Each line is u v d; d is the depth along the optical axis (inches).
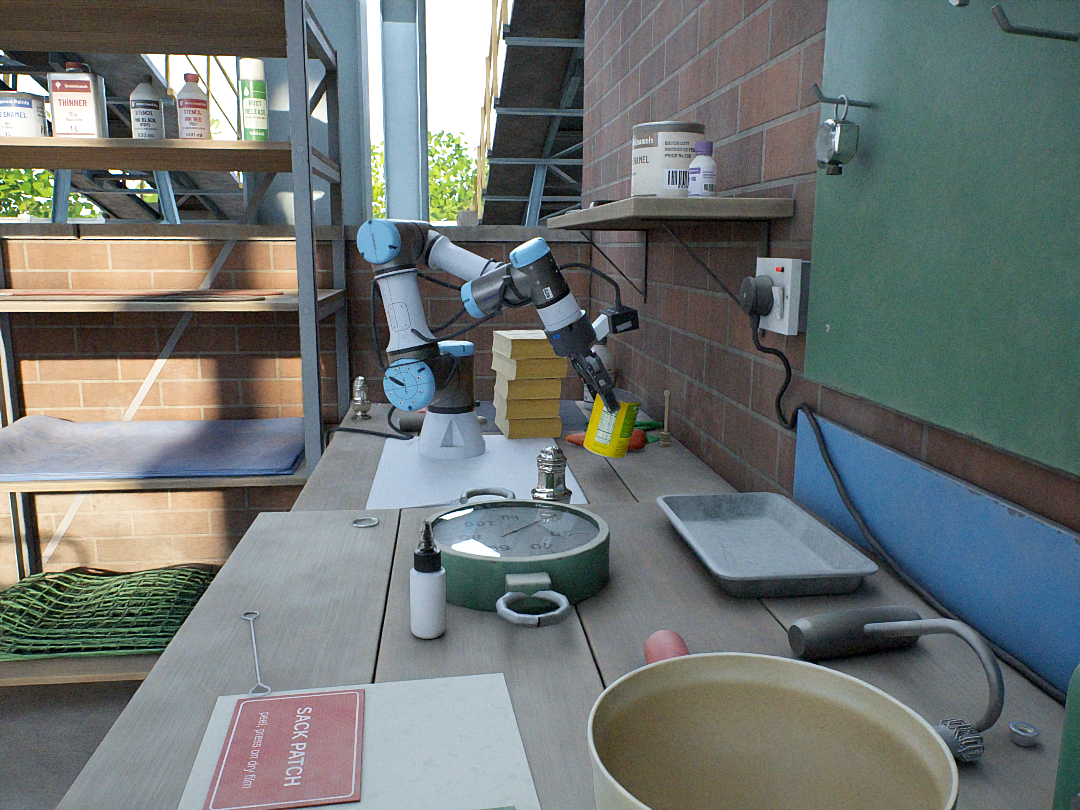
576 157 396.40
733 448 54.80
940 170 29.37
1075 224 23.12
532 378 66.54
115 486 80.62
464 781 20.57
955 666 26.43
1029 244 24.95
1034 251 24.75
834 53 37.17
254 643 27.47
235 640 27.92
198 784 20.40
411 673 25.83
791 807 17.73
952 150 28.66
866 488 36.33
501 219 462.59
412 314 56.20
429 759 21.44
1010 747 22.16
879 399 33.74
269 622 29.26
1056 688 24.53
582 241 106.77
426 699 24.27
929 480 31.57
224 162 88.79
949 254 28.92
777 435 47.47
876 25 33.54
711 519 40.21
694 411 63.32
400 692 24.64
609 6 93.04
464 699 24.28
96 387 103.70
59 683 91.32
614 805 14.03
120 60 278.46
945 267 29.16
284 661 26.53
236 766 20.99
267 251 102.88
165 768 21.09
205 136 82.10
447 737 22.40
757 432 50.52
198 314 103.38
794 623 26.84
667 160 51.01
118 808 19.59
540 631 28.68
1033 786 20.56
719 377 57.41
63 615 94.31
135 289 100.64
